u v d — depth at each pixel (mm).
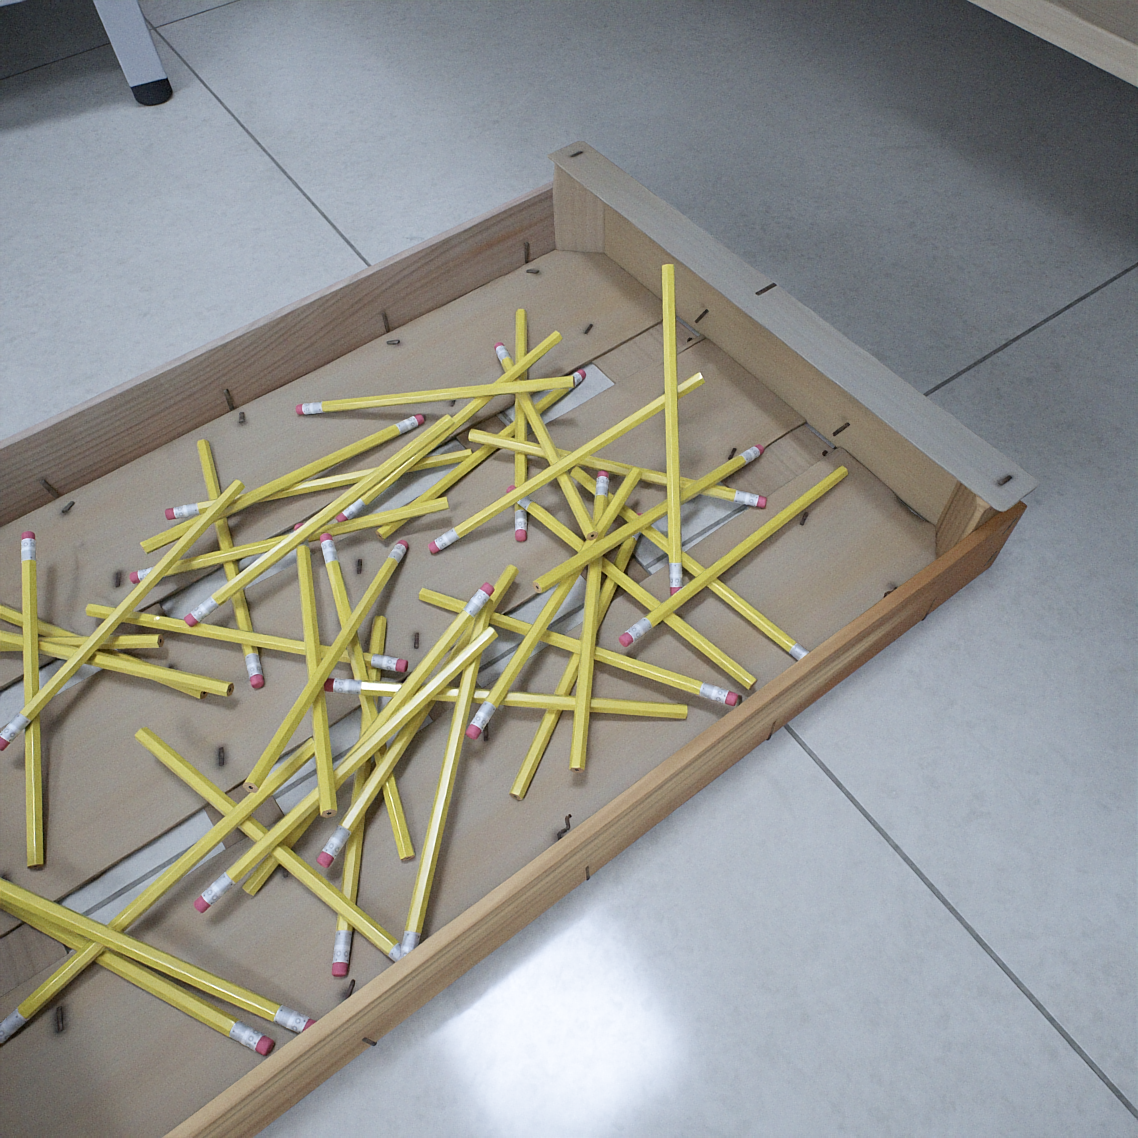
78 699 525
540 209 694
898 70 870
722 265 600
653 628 541
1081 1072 418
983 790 489
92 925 433
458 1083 421
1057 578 560
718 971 444
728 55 891
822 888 464
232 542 582
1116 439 618
